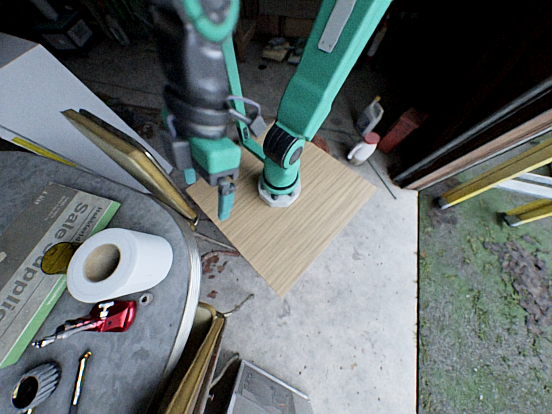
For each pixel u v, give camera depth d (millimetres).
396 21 1493
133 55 2093
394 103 1573
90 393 299
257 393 728
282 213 518
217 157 149
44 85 634
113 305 333
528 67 750
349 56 216
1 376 314
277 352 912
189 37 96
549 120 620
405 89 1637
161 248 351
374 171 1308
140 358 314
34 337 335
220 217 237
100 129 414
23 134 634
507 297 955
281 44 1863
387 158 1348
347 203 521
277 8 1737
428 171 1046
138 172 440
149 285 337
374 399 825
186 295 351
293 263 462
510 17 864
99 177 477
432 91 1299
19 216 407
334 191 538
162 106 1710
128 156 378
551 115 597
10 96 578
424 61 1619
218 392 862
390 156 1354
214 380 663
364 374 862
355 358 887
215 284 1055
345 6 191
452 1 1339
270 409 666
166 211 427
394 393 830
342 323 948
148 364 310
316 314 970
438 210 1163
